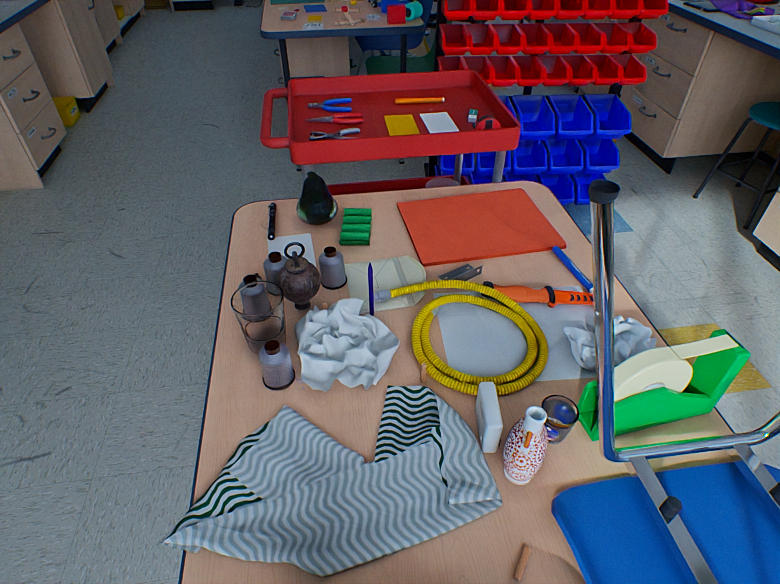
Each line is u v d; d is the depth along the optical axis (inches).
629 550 23.05
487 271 38.85
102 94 142.07
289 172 108.90
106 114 131.97
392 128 51.20
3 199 100.55
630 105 114.27
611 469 26.59
